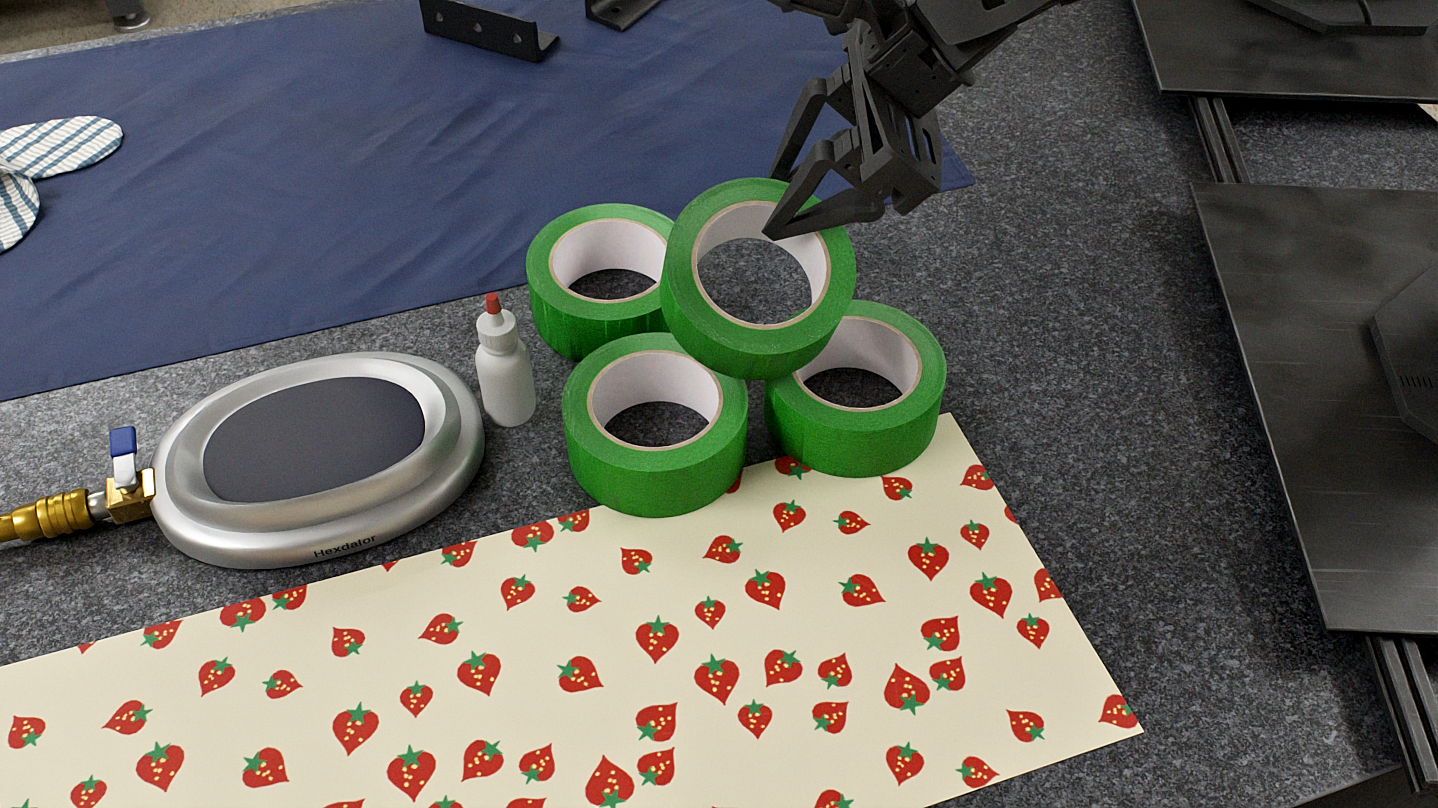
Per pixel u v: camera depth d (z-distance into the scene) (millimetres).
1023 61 1089
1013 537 763
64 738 671
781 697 692
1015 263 923
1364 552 728
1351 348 834
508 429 814
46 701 685
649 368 808
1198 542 764
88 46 1086
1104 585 743
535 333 871
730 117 1031
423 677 697
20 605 725
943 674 702
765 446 808
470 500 777
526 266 847
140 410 821
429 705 686
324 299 888
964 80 689
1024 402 835
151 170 978
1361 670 708
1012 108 1045
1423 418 783
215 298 888
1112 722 685
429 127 1017
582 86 1056
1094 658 710
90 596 729
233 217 944
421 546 755
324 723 678
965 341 871
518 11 1128
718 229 770
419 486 757
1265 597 739
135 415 818
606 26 1115
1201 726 685
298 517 727
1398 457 775
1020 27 1123
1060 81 1071
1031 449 809
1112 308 894
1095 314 890
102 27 2801
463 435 783
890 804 653
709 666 704
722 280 907
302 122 1020
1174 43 1063
